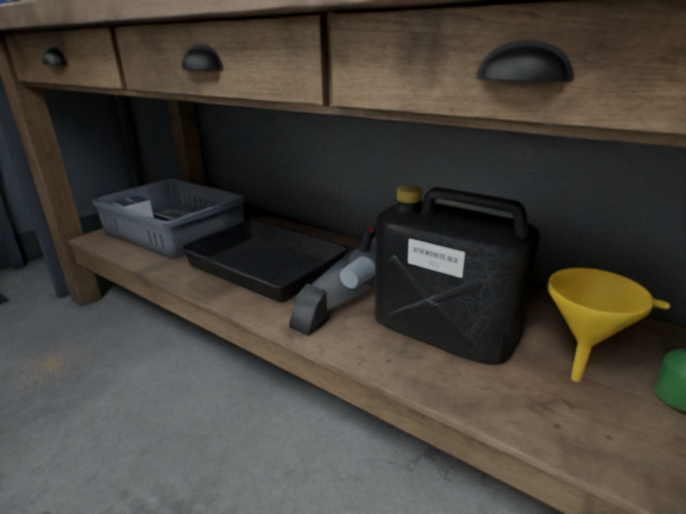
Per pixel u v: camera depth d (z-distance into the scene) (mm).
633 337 932
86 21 831
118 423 1045
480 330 827
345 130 1367
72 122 1864
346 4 517
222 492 881
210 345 1317
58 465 940
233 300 1077
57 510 849
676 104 417
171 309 1187
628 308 753
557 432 704
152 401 1110
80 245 1385
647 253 1005
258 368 1222
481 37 495
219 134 1714
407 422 803
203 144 1792
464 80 522
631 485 618
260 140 1596
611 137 469
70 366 1234
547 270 1153
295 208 1614
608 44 431
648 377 820
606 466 646
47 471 927
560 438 693
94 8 802
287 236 1335
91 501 865
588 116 462
